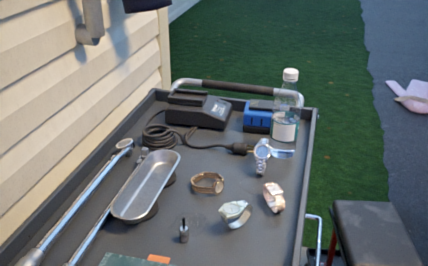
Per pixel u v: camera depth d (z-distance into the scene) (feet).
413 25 16.195
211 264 2.294
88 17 3.008
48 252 2.353
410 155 8.137
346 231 4.543
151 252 2.364
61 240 2.435
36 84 2.782
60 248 2.381
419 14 17.690
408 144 8.493
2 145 2.524
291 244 2.433
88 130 3.490
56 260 2.303
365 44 14.106
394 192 7.122
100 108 3.636
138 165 2.996
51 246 2.327
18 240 2.326
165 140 3.276
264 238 2.472
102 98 3.645
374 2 19.521
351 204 4.935
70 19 3.019
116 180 2.944
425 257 5.857
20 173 2.723
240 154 3.258
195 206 2.714
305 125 3.678
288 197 2.807
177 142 3.371
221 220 2.602
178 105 3.592
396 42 14.313
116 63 3.806
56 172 3.165
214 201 2.760
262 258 2.337
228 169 3.080
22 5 2.519
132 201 2.702
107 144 3.207
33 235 2.455
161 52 4.806
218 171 3.056
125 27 3.926
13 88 2.595
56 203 2.641
